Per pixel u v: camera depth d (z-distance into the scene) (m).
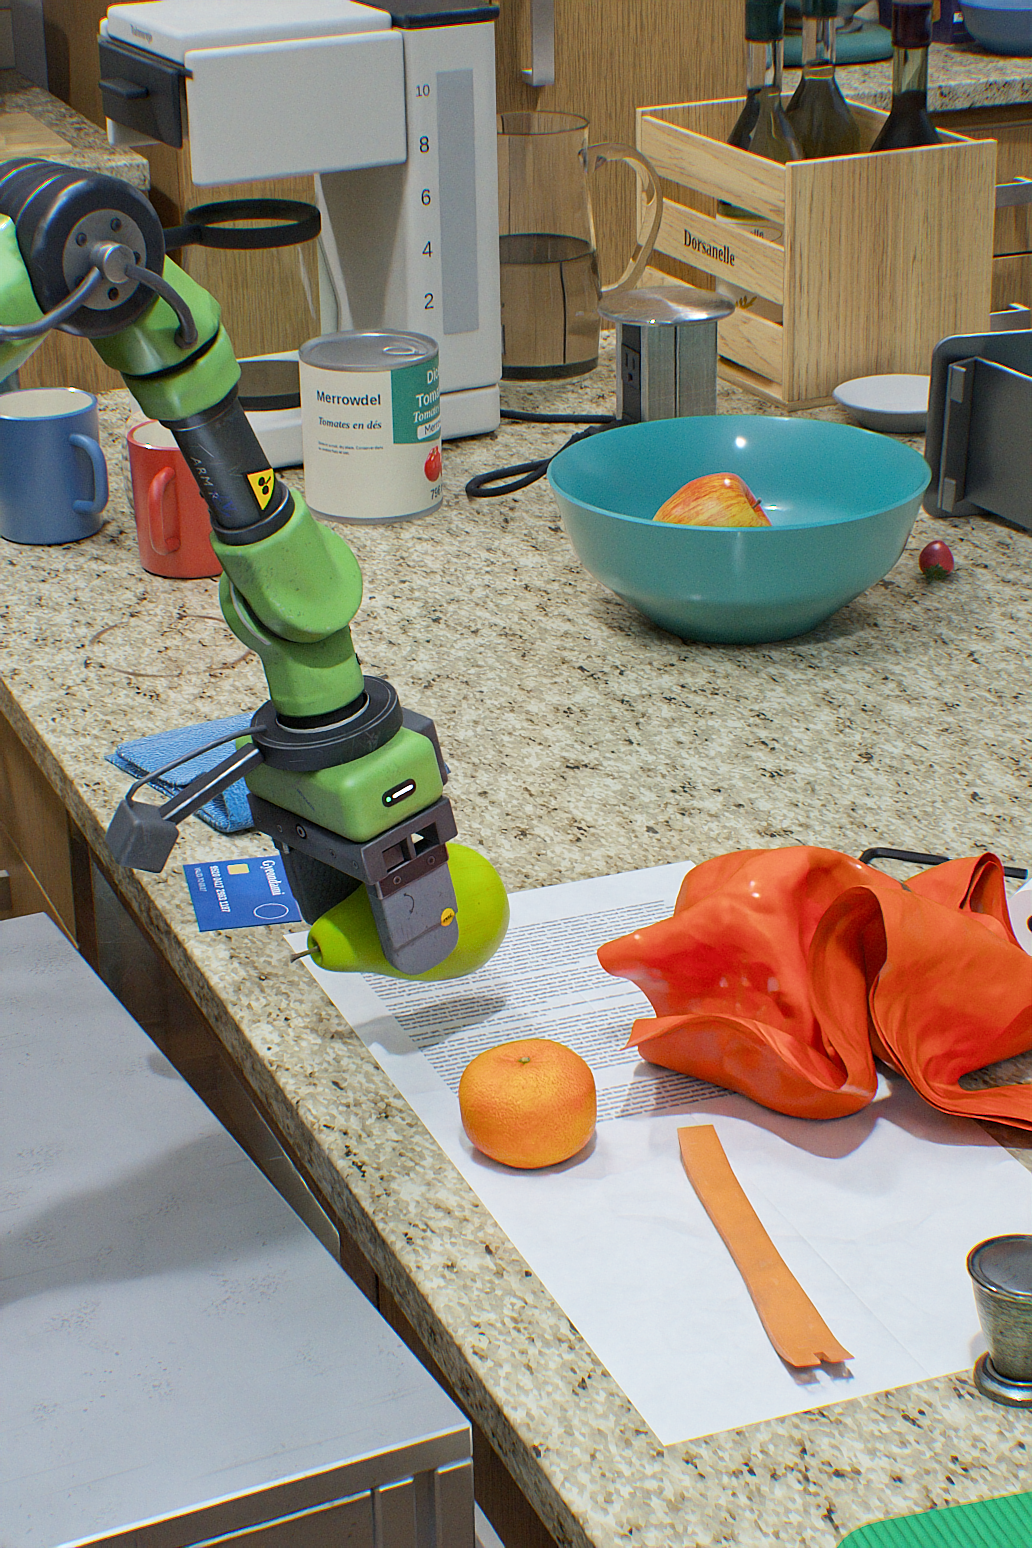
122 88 2.265
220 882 1.663
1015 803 1.743
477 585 2.104
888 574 2.109
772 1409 1.202
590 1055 1.474
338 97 2.264
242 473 1.319
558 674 1.945
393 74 2.278
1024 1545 1.114
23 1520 1.091
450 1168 1.378
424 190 2.322
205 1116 1.359
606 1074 1.456
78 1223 1.277
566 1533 1.158
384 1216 1.341
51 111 3.731
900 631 2.005
